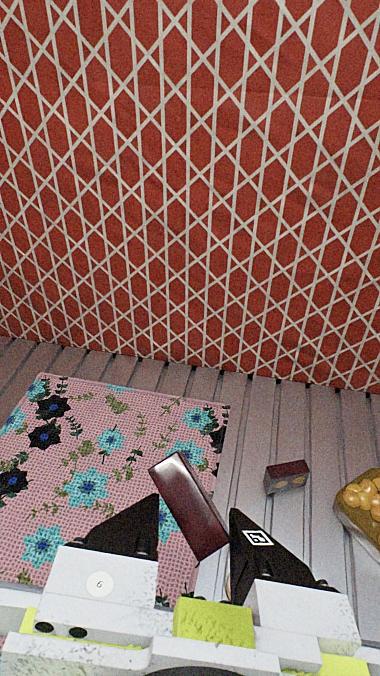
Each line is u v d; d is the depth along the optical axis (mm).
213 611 158
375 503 535
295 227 564
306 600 183
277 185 534
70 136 546
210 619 155
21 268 702
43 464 608
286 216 557
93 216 613
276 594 182
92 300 716
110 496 573
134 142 535
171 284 663
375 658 179
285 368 729
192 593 487
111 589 167
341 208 537
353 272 589
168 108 502
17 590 175
